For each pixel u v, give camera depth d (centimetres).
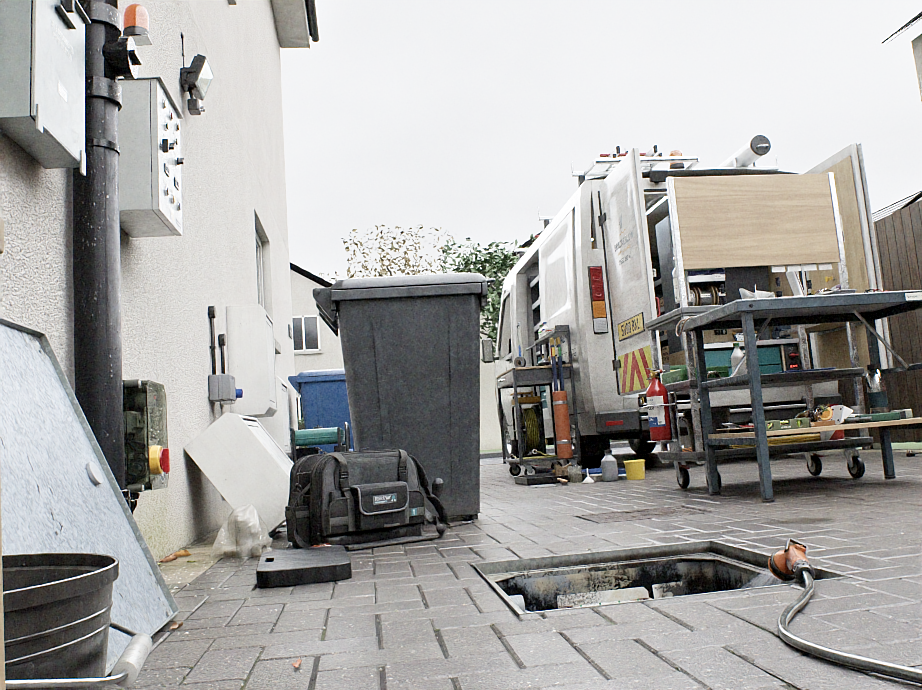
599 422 598.0
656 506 335.9
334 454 273.4
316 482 271.2
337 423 712.3
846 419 340.7
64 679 47.4
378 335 335.7
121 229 250.9
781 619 124.1
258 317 443.8
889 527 221.4
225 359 431.5
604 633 132.2
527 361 881.1
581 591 217.2
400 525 275.3
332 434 548.0
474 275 341.6
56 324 190.4
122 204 231.0
